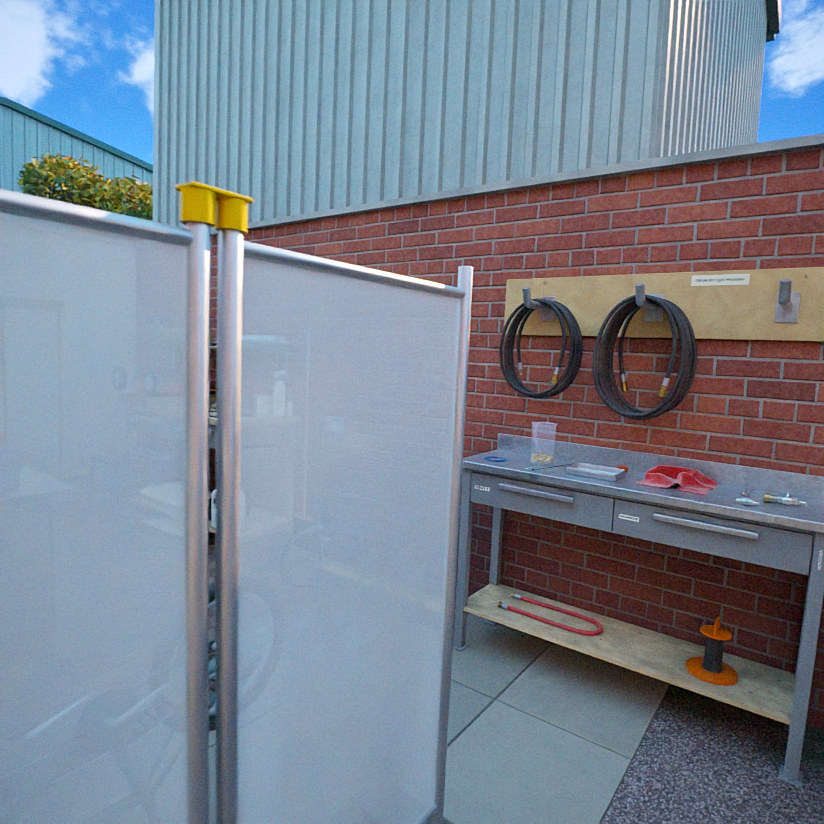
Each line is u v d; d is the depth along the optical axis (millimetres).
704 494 1972
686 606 2279
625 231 2343
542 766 1797
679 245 2226
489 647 2530
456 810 1607
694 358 2182
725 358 2151
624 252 2350
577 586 2553
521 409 2674
